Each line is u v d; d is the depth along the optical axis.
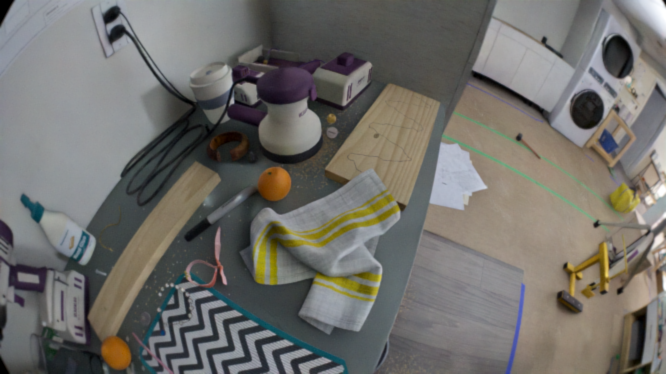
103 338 0.164
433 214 1.233
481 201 1.307
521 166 1.544
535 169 1.548
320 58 0.652
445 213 1.241
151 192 0.338
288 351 0.226
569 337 0.738
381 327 0.253
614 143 1.639
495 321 0.883
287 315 0.256
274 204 0.345
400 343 0.848
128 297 0.217
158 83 0.363
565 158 1.734
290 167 0.387
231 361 0.209
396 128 0.435
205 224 0.302
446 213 1.242
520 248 1.122
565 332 0.766
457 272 1.044
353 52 0.595
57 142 0.174
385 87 0.561
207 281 0.268
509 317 0.887
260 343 0.228
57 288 0.133
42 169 0.150
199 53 0.428
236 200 0.329
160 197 0.334
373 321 0.258
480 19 0.370
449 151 1.537
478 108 1.963
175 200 0.313
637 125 1.517
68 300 0.149
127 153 0.353
